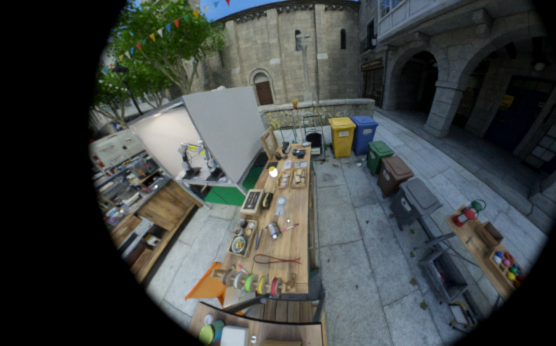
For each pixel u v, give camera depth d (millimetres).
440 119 2310
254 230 497
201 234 689
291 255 414
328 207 1373
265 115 3422
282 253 417
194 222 780
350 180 1815
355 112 3850
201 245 577
